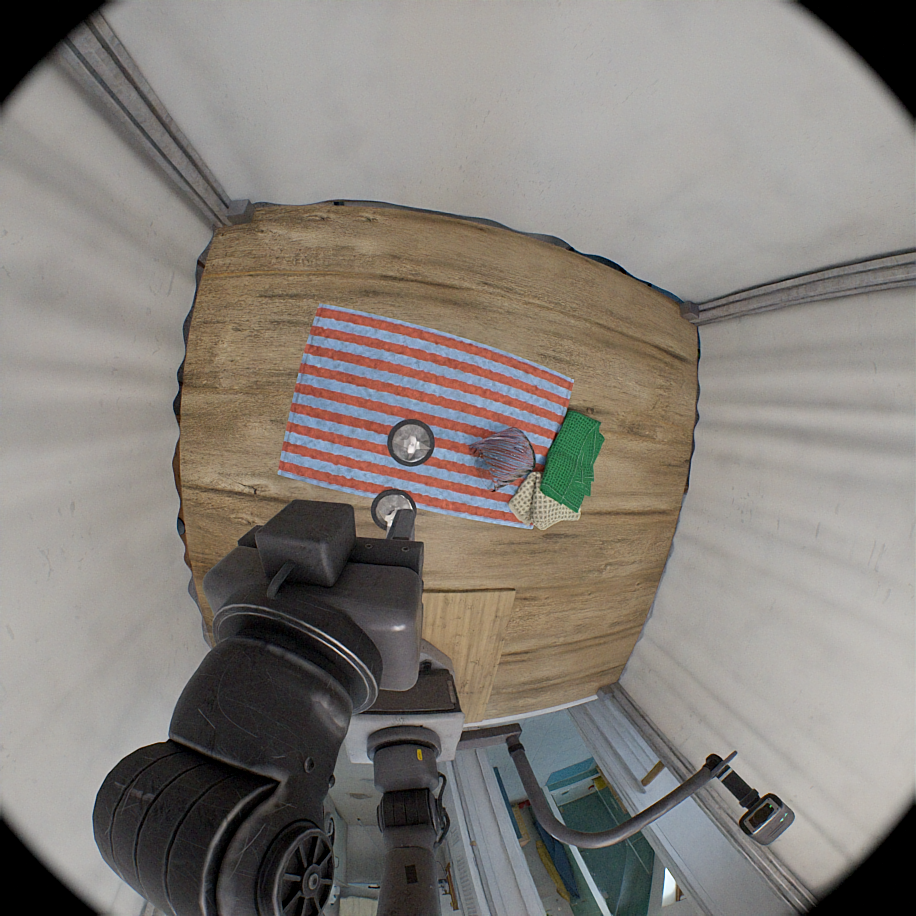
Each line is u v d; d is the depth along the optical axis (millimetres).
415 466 489
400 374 464
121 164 105
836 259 164
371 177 344
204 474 422
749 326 427
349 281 428
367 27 85
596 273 504
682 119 136
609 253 483
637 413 565
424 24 87
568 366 519
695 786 182
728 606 445
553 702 660
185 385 393
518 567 558
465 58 129
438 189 371
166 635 330
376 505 484
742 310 415
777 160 107
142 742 177
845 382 225
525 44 103
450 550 526
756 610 371
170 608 371
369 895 920
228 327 396
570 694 668
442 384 479
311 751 51
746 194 188
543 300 493
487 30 92
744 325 439
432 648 522
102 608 202
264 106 157
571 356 518
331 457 461
